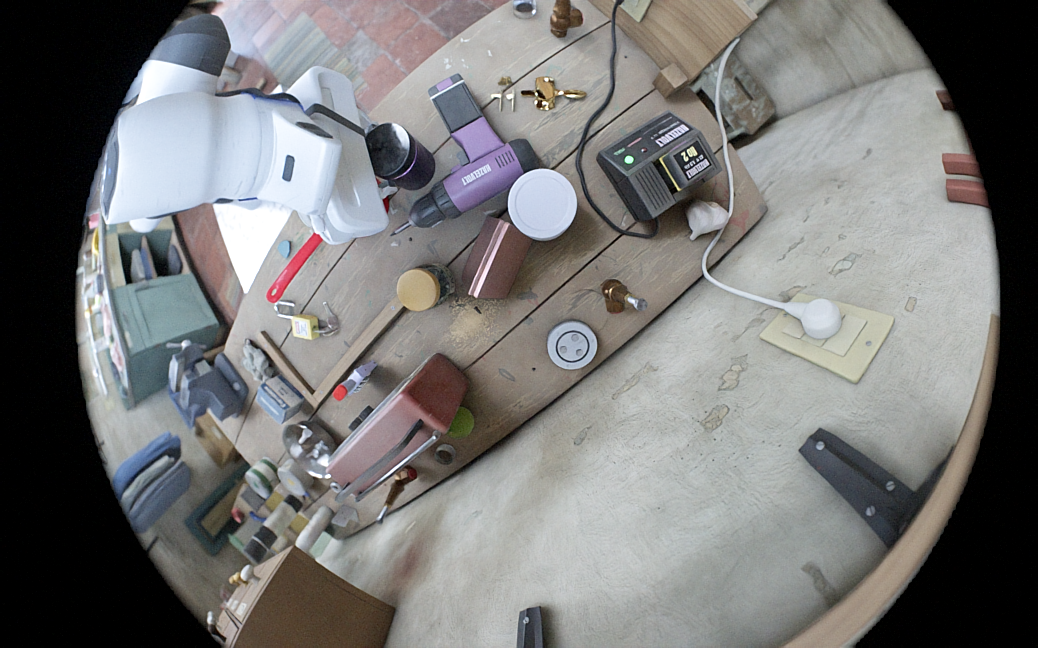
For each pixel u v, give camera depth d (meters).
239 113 0.097
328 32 0.920
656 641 0.092
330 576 0.204
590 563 0.178
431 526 0.379
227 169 0.105
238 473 1.016
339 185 0.214
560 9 0.259
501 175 0.319
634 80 0.339
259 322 0.401
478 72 0.331
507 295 0.405
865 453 0.090
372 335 0.398
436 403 0.319
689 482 0.184
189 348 0.347
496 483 0.374
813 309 0.175
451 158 0.359
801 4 0.301
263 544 0.329
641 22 0.277
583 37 0.321
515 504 0.306
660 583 0.129
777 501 0.120
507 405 0.446
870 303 0.148
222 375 0.404
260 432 0.458
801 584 0.066
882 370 0.110
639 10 0.254
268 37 0.845
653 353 0.367
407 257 0.388
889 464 0.069
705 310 0.350
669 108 0.349
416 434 0.297
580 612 0.141
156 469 0.370
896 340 0.109
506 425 0.455
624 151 0.321
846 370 0.135
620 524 0.195
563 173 0.369
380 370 0.427
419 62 1.027
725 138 0.344
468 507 0.365
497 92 0.340
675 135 0.305
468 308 0.408
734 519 0.134
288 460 0.470
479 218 0.380
